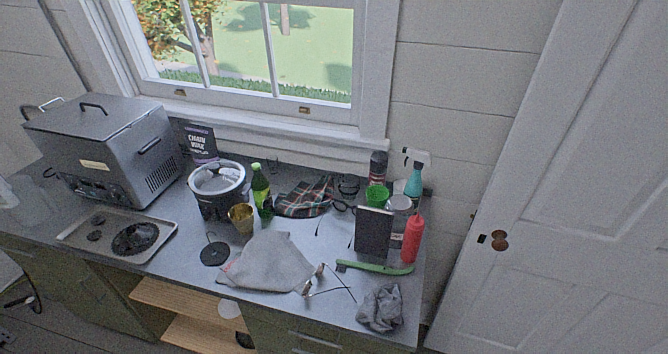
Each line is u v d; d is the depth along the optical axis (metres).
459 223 1.284
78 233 1.084
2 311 1.840
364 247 1.006
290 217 1.148
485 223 1.039
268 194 1.062
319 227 1.112
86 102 1.149
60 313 1.833
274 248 1.017
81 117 1.065
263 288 0.917
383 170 1.093
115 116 1.072
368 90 1.009
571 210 0.915
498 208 0.986
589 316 1.175
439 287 1.589
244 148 1.347
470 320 1.420
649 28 0.616
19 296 1.912
